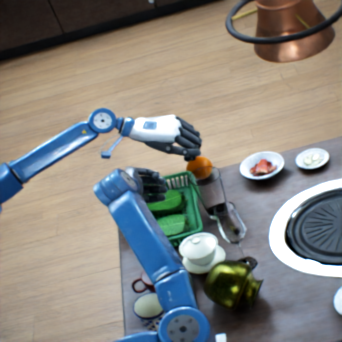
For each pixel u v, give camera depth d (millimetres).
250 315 2296
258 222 2565
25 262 3847
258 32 2065
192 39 4976
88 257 3763
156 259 2132
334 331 2184
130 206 2202
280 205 2597
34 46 5344
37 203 4158
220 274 2256
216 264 2291
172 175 2755
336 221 2470
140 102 4607
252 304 2310
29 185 4289
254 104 4321
